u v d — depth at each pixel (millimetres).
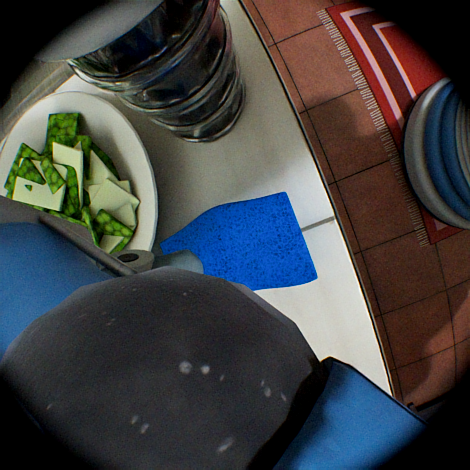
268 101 170
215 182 186
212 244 167
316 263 184
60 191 171
